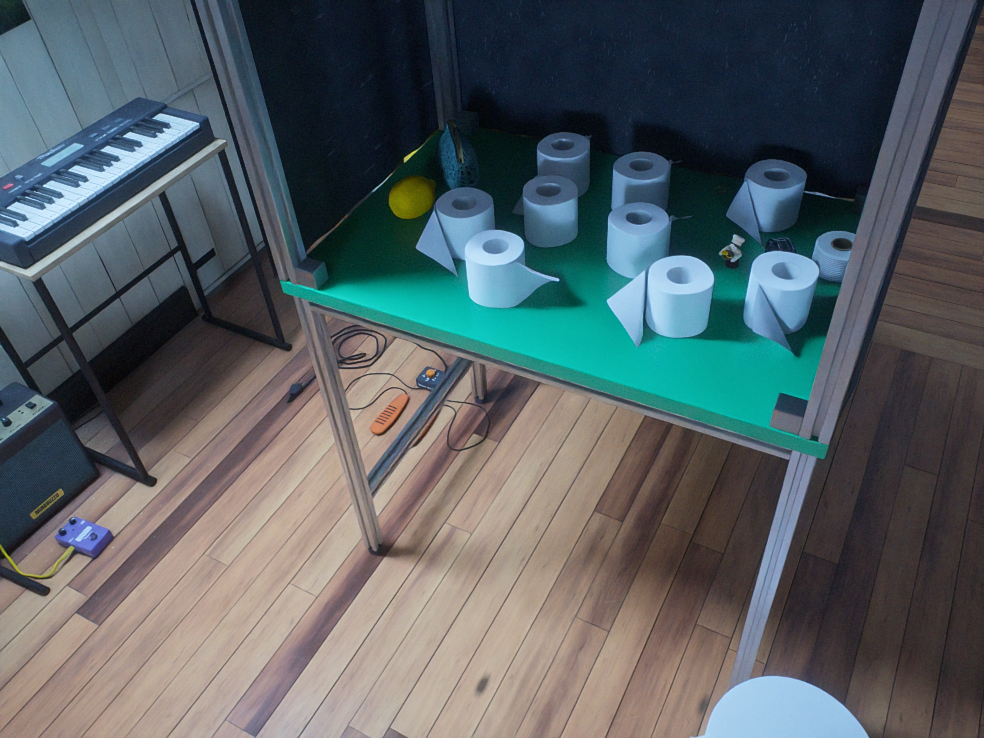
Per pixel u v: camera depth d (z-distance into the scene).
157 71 2.377
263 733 1.769
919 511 2.064
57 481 2.175
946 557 1.971
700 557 2.006
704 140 1.617
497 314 1.388
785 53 1.446
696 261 1.315
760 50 1.462
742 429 1.206
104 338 2.482
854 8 1.357
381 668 1.854
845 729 1.375
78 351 1.937
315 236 1.560
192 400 2.482
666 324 1.308
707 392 1.236
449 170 1.612
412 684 1.824
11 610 2.017
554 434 2.306
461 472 2.230
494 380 2.468
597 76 1.637
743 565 1.984
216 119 2.617
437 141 1.802
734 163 1.622
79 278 2.347
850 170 1.524
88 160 1.978
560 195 1.469
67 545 2.117
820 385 1.092
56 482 2.173
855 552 1.993
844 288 0.985
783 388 1.233
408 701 1.798
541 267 1.471
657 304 1.295
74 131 2.206
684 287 1.272
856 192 1.514
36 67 2.070
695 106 1.580
